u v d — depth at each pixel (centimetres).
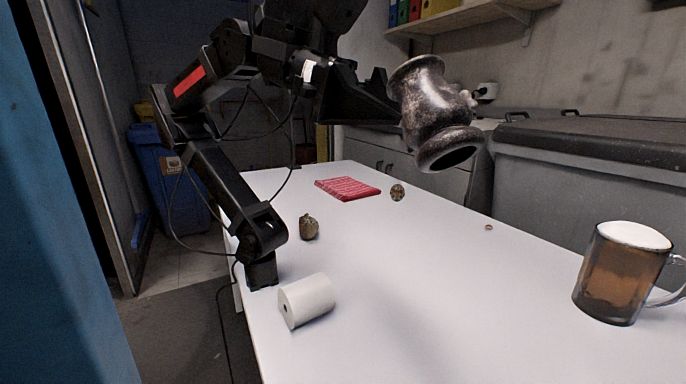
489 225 75.3
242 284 52.2
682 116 90.6
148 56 269.6
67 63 118.8
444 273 55.7
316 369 36.2
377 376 35.3
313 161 328.6
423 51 183.4
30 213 9.9
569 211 73.7
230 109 318.5
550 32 119.1
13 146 9.4
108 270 320.1
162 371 115.2
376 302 47.9
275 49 31.7
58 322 11.3
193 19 277.4
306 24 31.4
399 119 26.6
